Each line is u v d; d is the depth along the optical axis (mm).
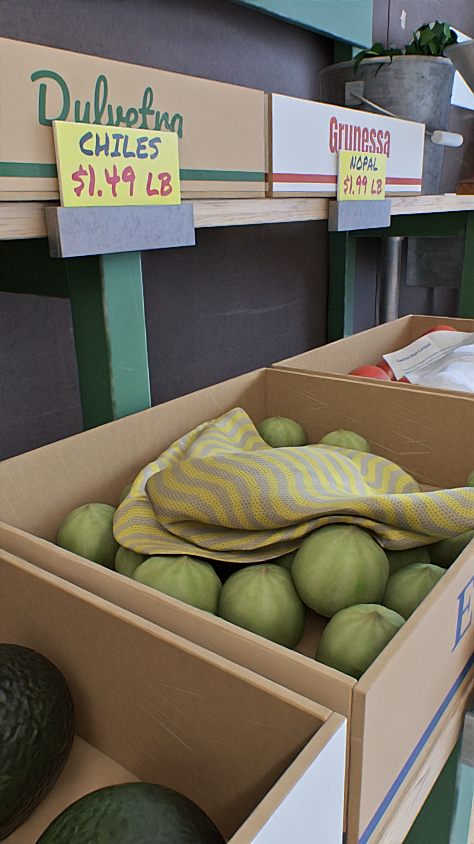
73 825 182
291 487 364
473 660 325
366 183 709
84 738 293
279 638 330
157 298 944
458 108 1726
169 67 883
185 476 375
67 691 262
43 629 288
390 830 254
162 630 240
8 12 688
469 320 841
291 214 620
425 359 756
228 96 511
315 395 592
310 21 1019
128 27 817
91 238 417
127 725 267
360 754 215
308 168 620
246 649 235
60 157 393
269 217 592
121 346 476
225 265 1056
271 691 209
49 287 498
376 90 945
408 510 333
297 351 1284
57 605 275
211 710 230
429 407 528
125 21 811
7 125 366
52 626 282
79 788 269
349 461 417
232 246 1062
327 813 198
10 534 317
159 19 855
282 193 593
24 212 391
